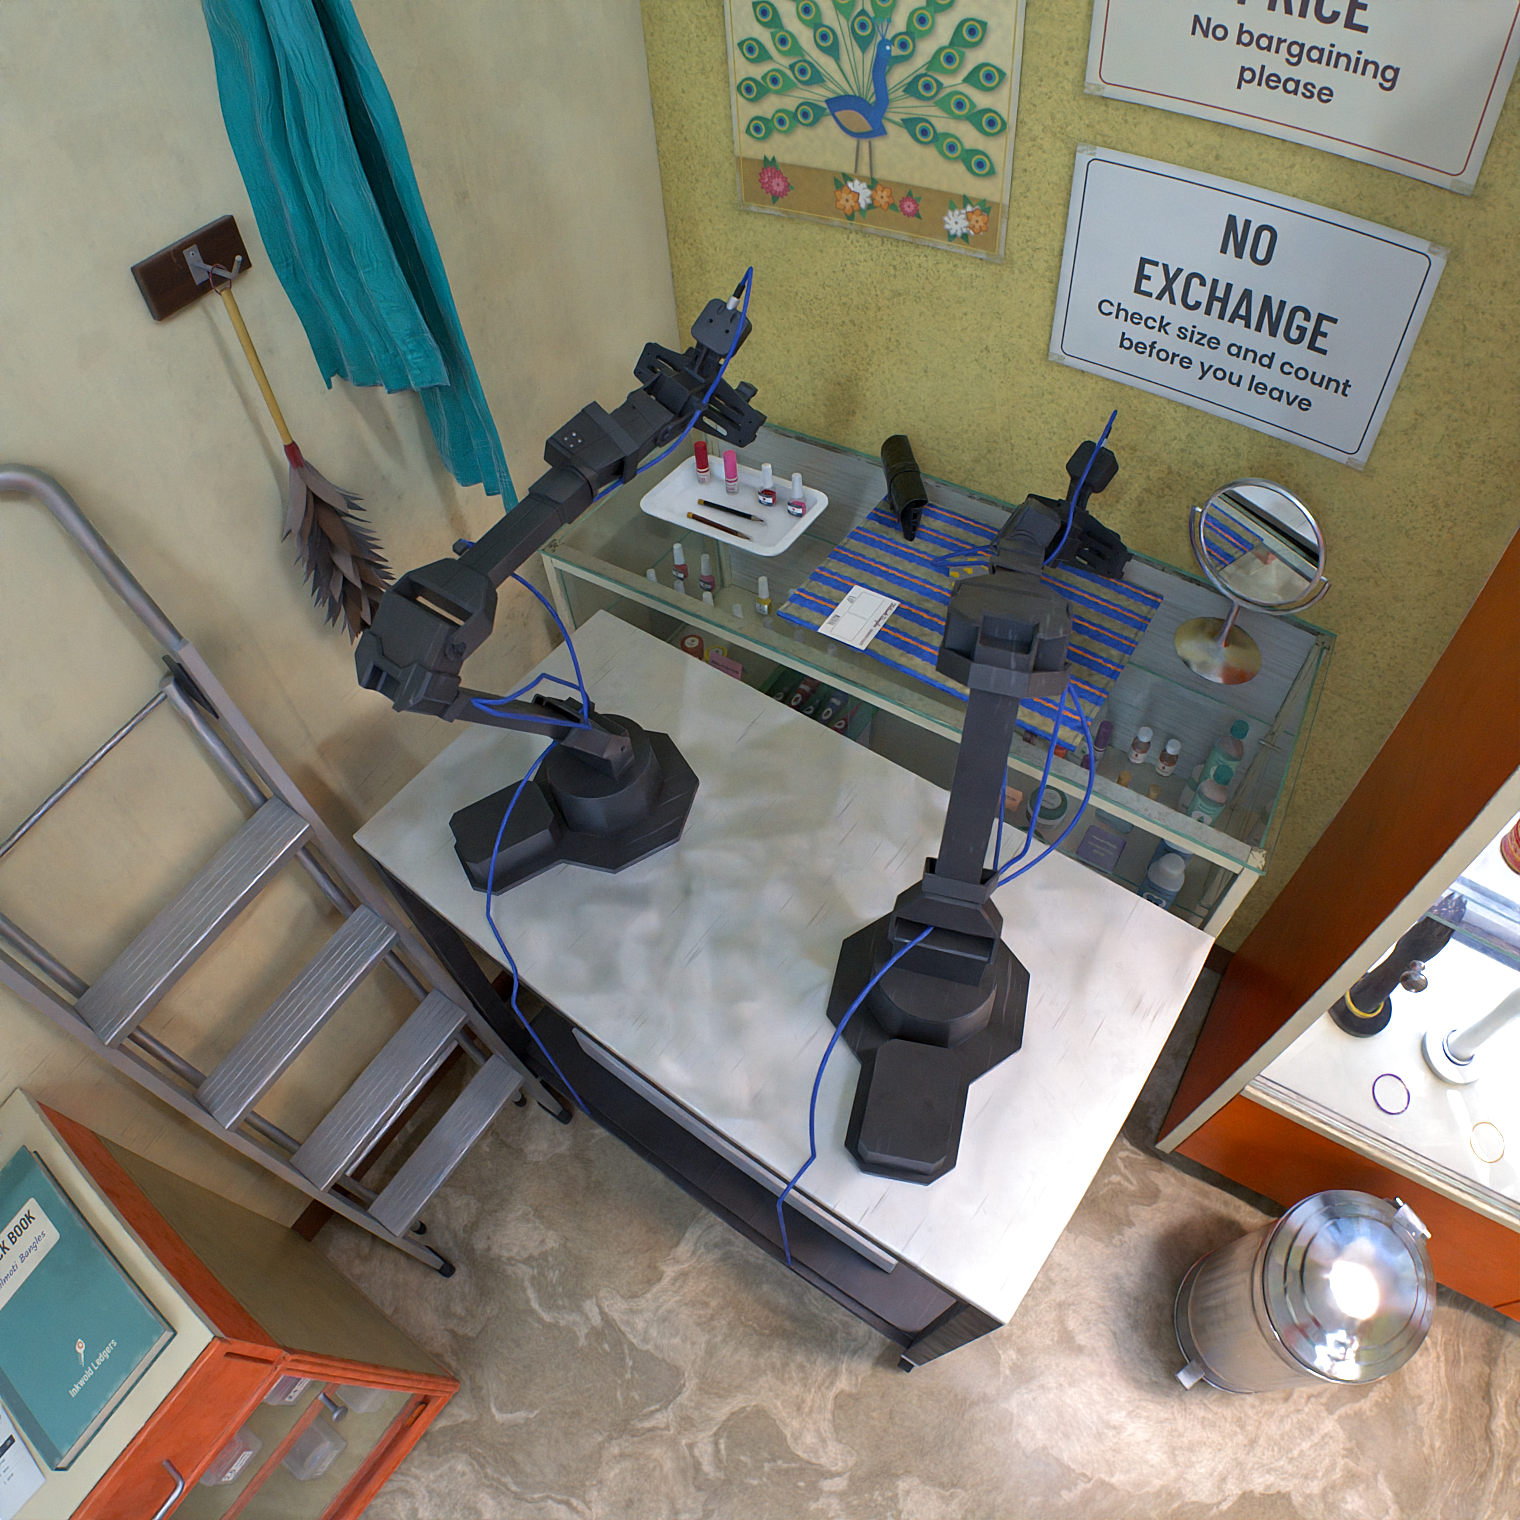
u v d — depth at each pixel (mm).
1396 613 1137
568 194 1185
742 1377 1516
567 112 1108
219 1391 851
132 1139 1184
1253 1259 1265
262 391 887
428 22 875
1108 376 1159
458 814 1084
